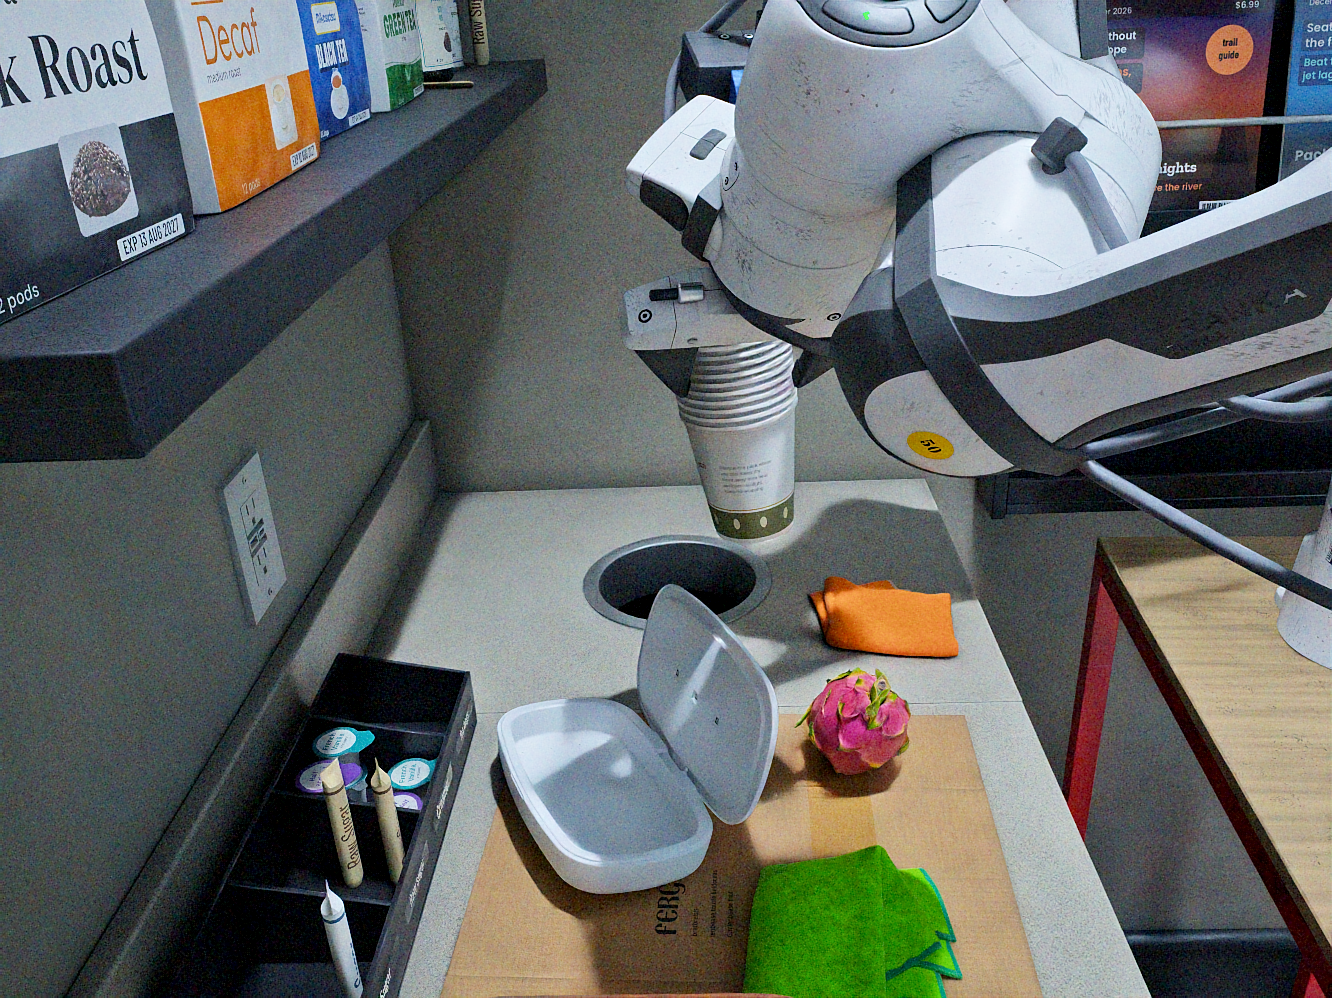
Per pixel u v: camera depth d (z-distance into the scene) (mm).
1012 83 414
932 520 1260
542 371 1320
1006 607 1446
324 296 1041
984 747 900
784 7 414
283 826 791
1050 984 693
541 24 1153
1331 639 1016
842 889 716
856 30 400
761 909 717
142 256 396
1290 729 946
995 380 390
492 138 838
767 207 489
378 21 742
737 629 1075
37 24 337
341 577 1005
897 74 401
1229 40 1106
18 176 328
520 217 1241
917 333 395
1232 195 1144
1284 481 1266
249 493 845
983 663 1005
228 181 465
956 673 993
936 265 407
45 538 595
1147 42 1109
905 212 435
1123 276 352
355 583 1044
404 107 792
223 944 697
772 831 819
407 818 784
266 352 900
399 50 794
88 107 362
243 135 481
